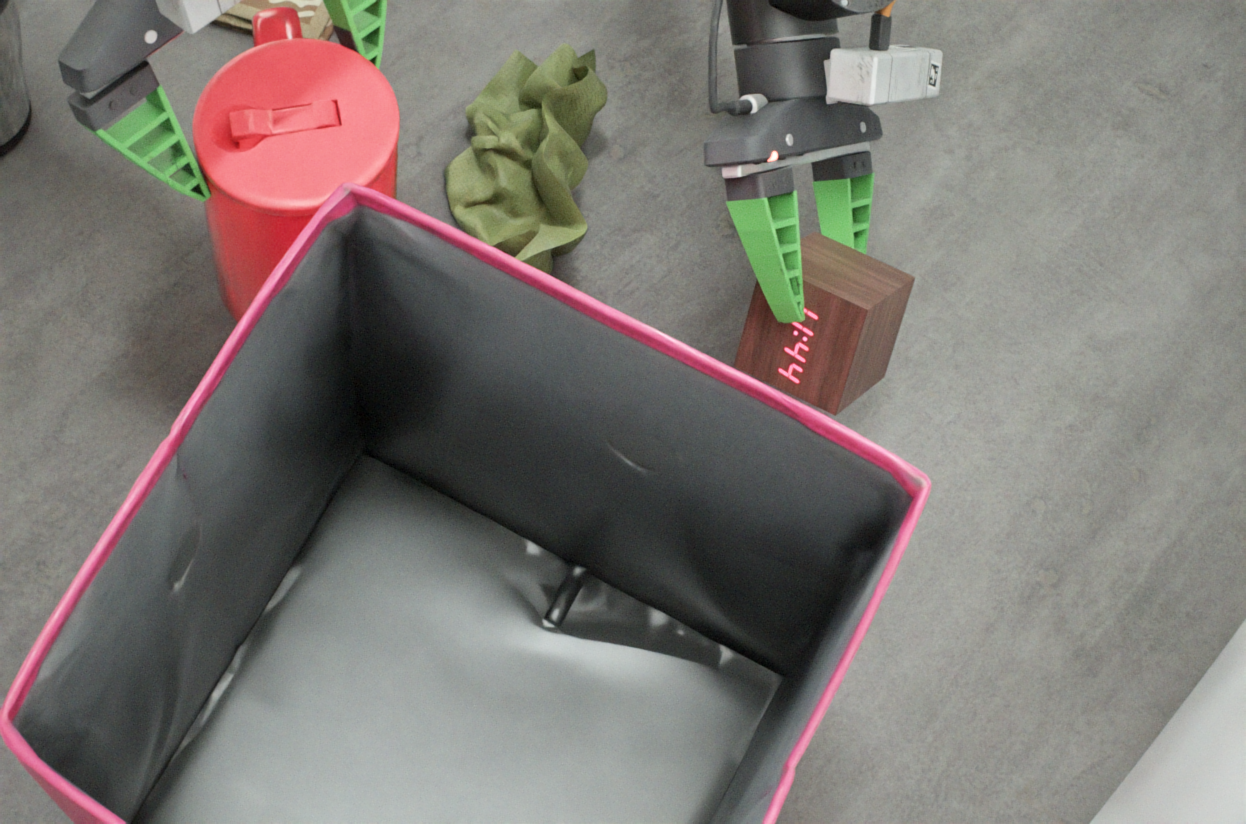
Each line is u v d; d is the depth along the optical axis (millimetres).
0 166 1036
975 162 1120
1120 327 1083
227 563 825
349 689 921
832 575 818
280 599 936
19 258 1012
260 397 761
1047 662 985
